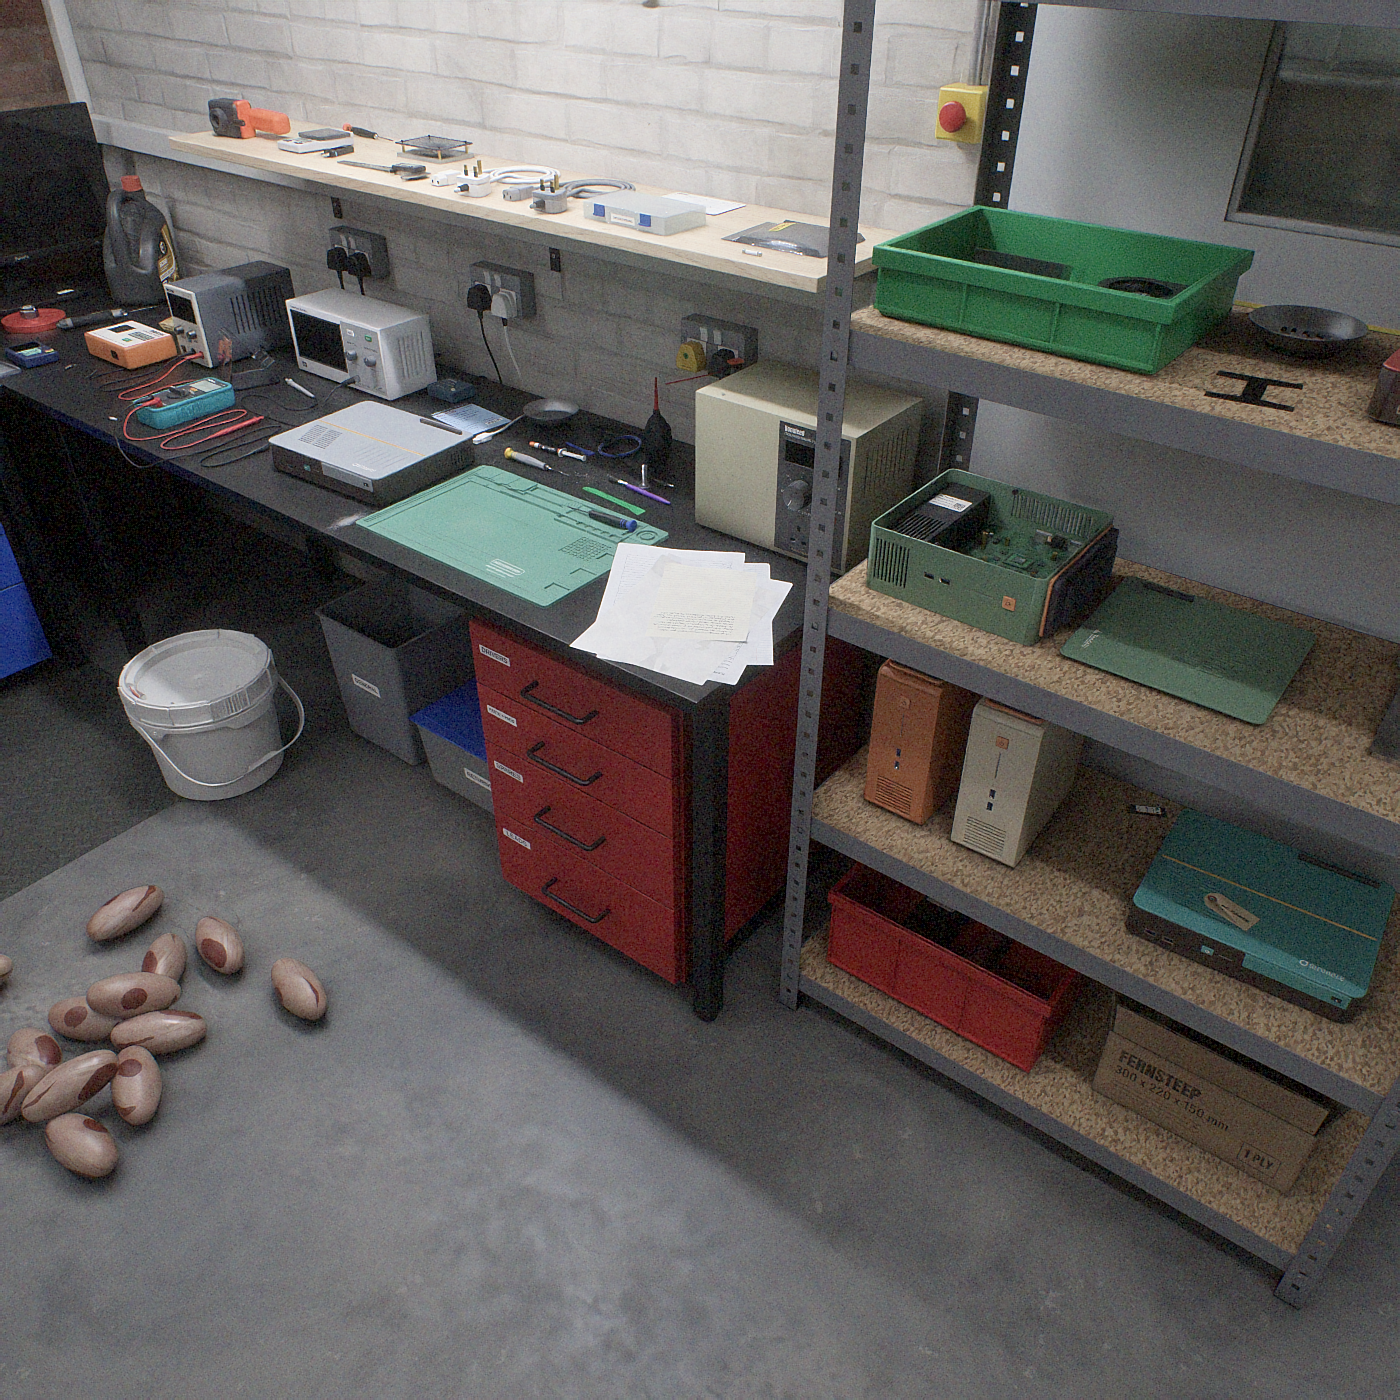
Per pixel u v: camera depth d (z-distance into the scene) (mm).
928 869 1711
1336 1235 1538
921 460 1985
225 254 2979
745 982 2123
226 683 2468
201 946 2108
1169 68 1428
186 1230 1728
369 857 2383
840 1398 1546
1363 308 1419
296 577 3319
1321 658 1488
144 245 2891
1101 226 1444
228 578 3311
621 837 1915
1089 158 1532
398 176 2104
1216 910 1570
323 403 2395
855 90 1217
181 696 2428
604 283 2241
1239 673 1437
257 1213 1751
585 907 2095
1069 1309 1644
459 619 2543
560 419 2288
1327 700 1413
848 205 1283
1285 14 965
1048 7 1479
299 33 2437
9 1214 1747
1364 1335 1618
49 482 3336
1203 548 1683
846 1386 1558
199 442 2241
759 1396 1547
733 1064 1977
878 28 1692
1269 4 968
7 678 2851
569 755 1897
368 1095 1921
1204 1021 1512
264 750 2536
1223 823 1715
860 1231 1736
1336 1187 1501
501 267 2369
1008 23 1458
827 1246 1717
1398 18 921
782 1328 1619
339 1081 1943
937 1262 1698
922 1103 1918
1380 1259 1708
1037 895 1669
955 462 1803
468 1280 1671
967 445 1776
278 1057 1981
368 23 2302
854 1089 1938
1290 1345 1607
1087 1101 1808
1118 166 1515
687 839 1855
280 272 2614
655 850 1872
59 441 2591
